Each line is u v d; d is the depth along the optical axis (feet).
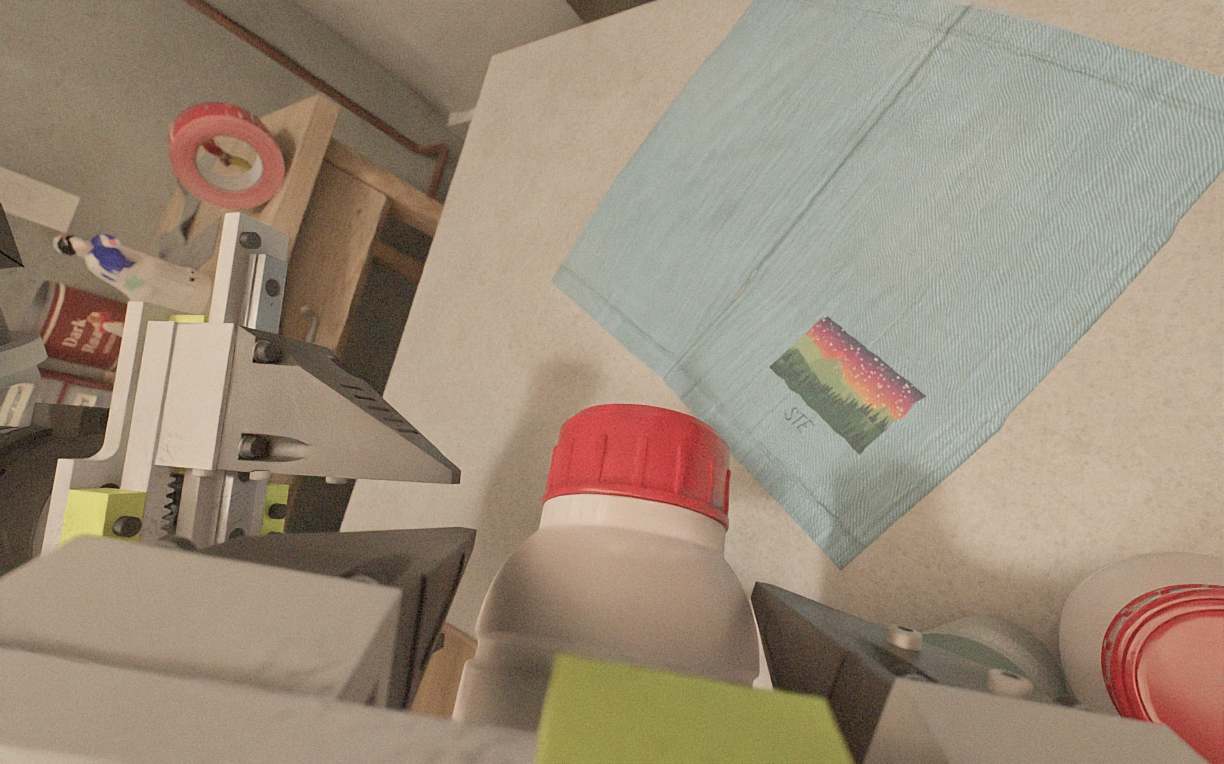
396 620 0.267
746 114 1.602
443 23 3.603
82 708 0.178
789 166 1.479
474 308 2.085
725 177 1.587
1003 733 0.259
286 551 0.308
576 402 1.693
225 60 4.116
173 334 0.577
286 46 4.403
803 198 1.433
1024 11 1.255
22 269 3.449
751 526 1.301
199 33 3.986
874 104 1.391
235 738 0.179
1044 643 0.967
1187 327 0.968
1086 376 1.028
